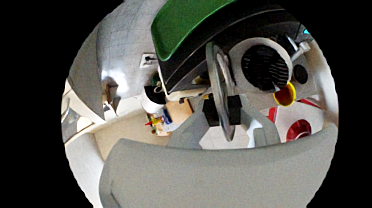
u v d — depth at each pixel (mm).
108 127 1300
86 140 517
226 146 1686
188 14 98
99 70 221
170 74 209
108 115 890
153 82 697
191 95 450
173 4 90
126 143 50
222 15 71
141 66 503
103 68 241
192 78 208
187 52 150
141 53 383
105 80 344
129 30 158
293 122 296
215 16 79
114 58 256
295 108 271
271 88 90
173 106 743
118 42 178
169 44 169
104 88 401
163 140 2307
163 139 2314
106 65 246
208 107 61
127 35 180
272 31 51
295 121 285
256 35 73
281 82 73
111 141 1293
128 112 1385
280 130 367
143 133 1960
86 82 95
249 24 60
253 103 351
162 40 180
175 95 389
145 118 2078
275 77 80
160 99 822
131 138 1704
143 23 169
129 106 1155
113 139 1346
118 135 1469
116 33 113
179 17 113
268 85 95
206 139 2005
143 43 311
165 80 233
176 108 721
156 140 2167
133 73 530
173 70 196
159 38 180
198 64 149
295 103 265
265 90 98
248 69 94
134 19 110
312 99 267
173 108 753
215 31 97
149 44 347
